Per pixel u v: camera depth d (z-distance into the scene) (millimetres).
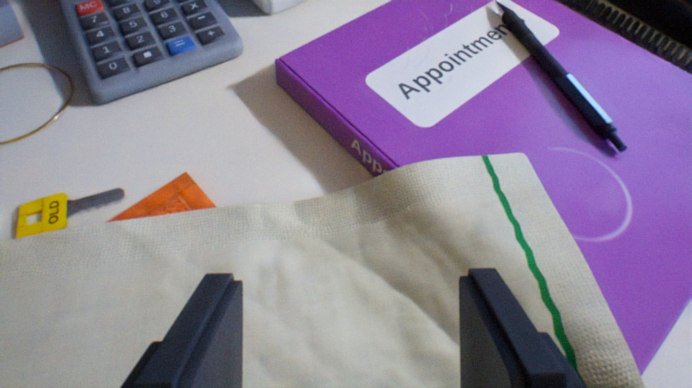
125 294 251
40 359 228
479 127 317
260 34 407
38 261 261
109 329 239
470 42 376
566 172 295
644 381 237
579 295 239
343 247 277
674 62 392
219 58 376
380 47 368
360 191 294
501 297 98
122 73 352
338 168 317
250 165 316
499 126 318
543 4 414
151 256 266
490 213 270
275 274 261
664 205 281
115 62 355
